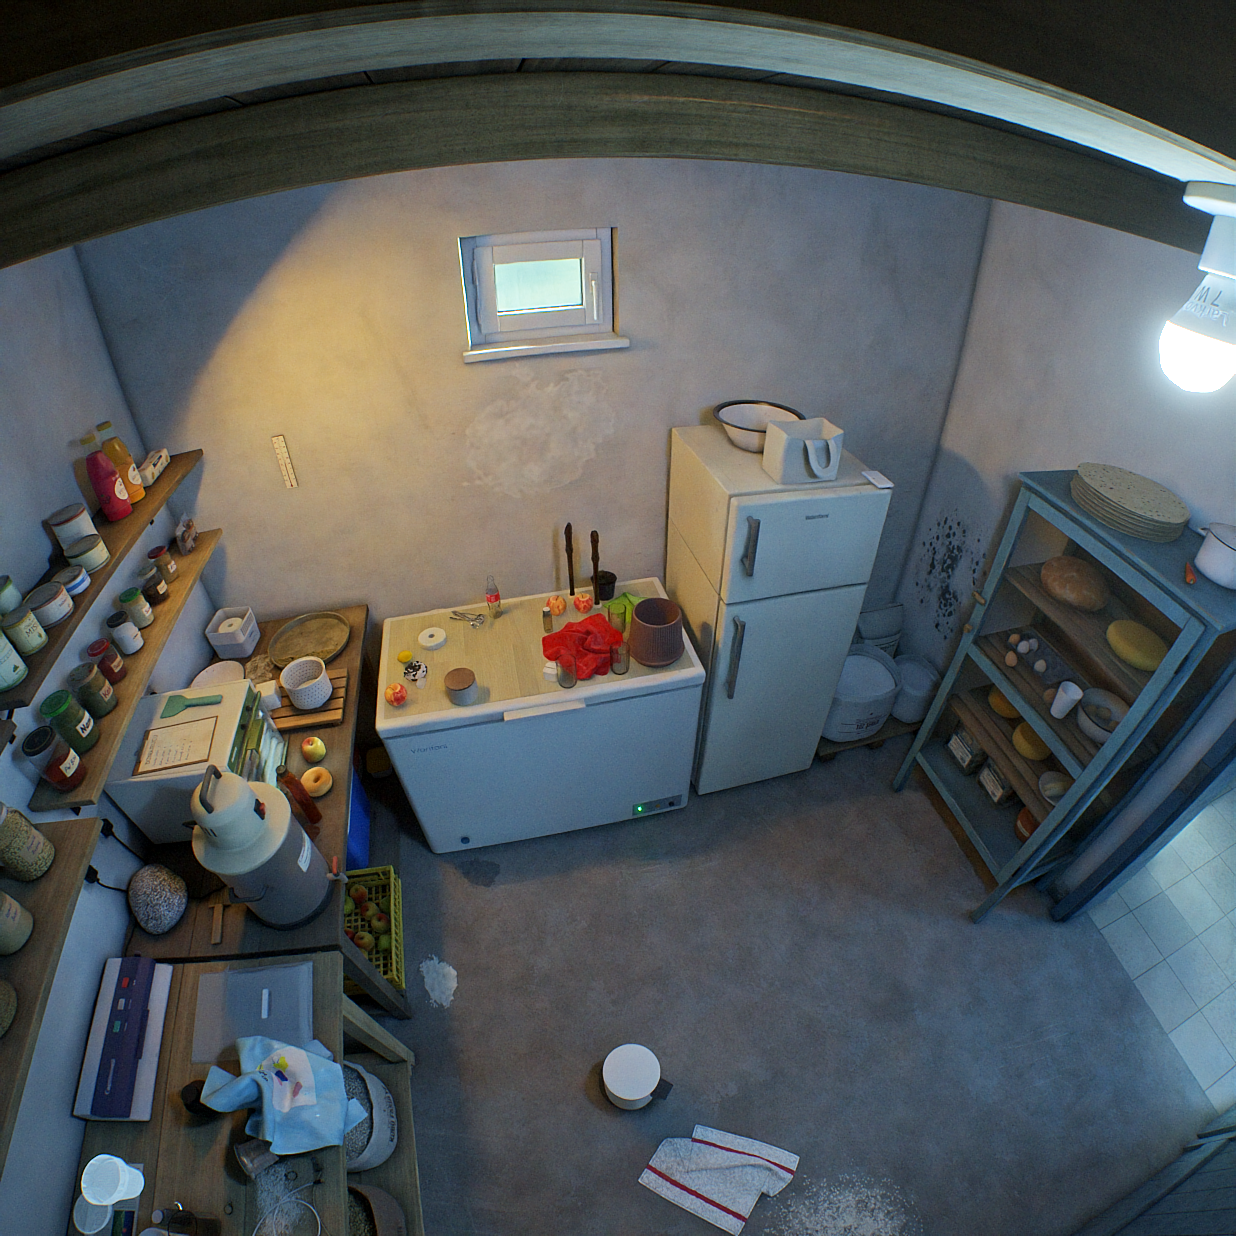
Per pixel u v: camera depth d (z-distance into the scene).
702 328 1.966
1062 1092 1.517
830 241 1.832
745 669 2.128
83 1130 0.874
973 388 2.193
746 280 1.880
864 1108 1.596
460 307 1.751
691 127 0.769
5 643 0.861
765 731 2.397
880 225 1.815
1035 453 1.954
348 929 1.964
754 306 1.946
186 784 1.329
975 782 2.228
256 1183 0.859
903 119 0.794
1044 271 1.681
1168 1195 1.054
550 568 2.469
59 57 0.103
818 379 2.177
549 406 2.037
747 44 0.168
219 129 0.619
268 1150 0.876
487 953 2.087
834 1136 1.538
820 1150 1.509
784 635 2.064
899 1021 1.812
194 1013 1.118
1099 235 1.425
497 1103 1.666
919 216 1.808
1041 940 1.967
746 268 1.852
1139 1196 1.128
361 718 2.749
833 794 2.605
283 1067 0.984
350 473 2.012
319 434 1.894
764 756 2.512
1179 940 1.847
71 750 1.065
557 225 1.652
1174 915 1.935
